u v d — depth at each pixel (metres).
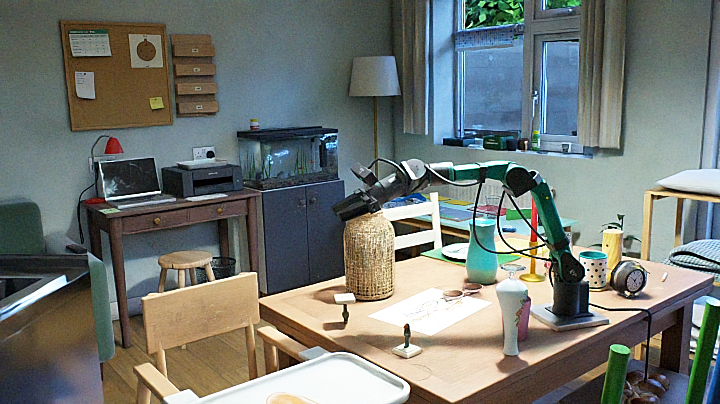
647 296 1.779
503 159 4.120
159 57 3.703
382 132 4.875
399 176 1.538
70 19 3.385
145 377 1.388
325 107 4.509
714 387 1.476
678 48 3.140
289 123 4.339
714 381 1.476
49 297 1.620
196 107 3.847
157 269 3.882
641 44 3.287
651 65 3.261
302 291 1.904
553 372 1.442
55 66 3.369
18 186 3.334
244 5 4.011
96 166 3.543
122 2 3.542
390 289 1.823
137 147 3.705
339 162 4.653
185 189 3.528
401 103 4.829
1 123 3.245
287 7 4.208
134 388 2.886
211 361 3.152
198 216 3.500
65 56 3.378
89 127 3.505
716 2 2.992
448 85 4.626
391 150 4.958
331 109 4.544
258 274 3.785
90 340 1.817
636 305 1.712
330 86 4.512
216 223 4.092
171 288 3.956
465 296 1.819
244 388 1.295
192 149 3.922
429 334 1.555
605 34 3.284
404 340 1.525
